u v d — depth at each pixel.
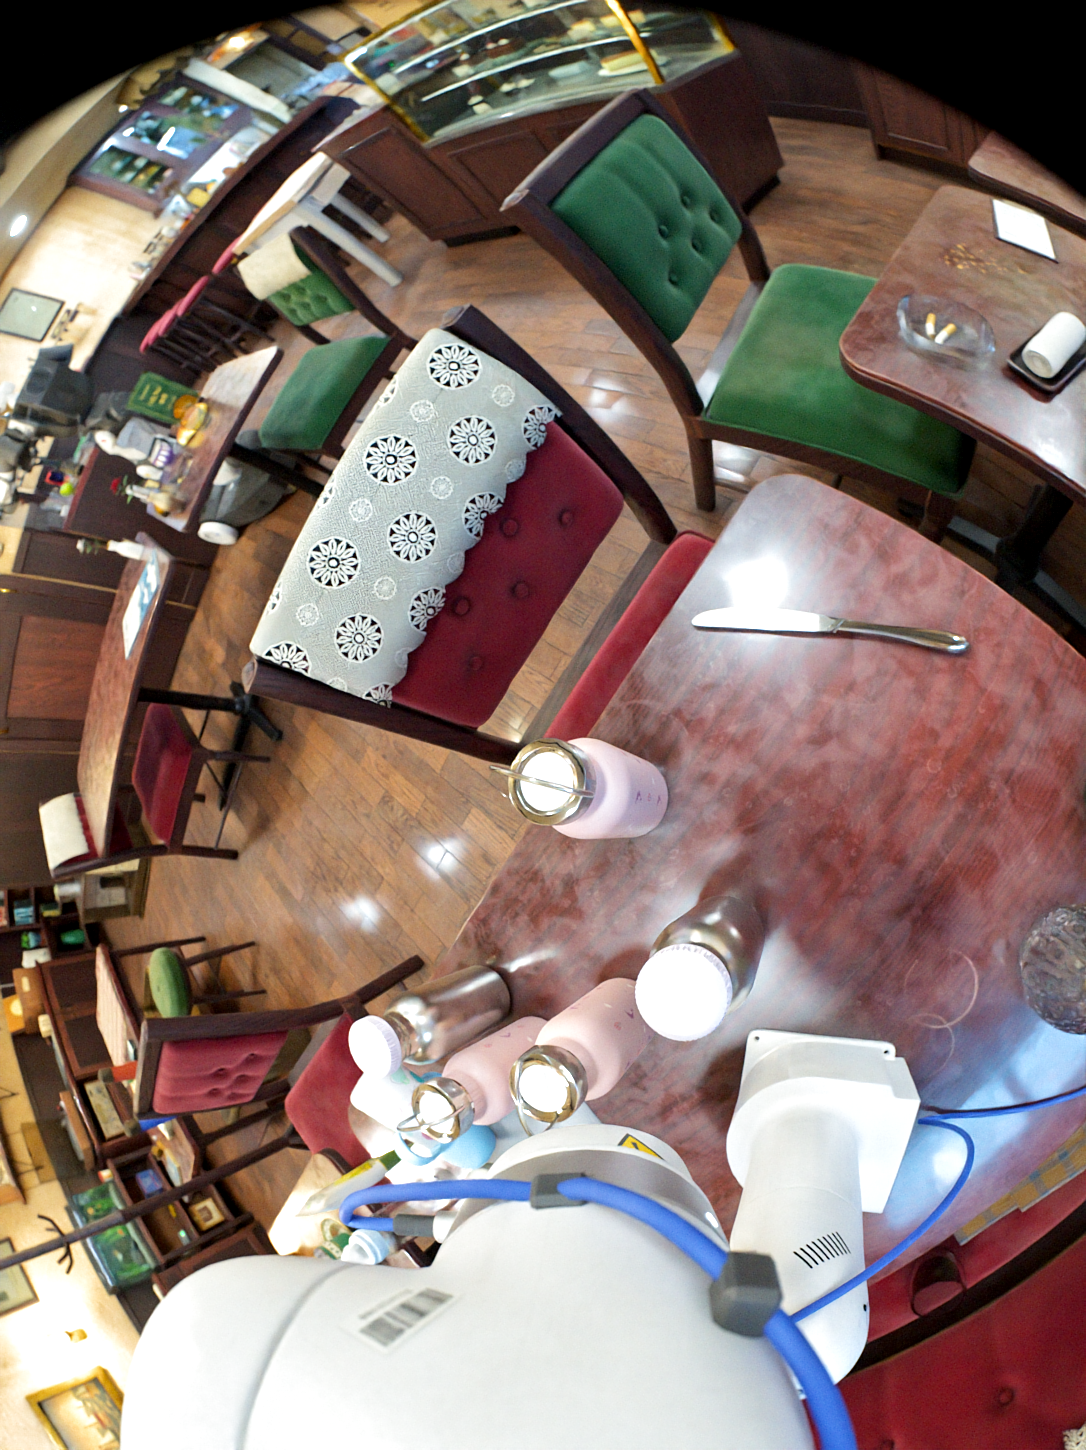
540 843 0.486
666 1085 0.436
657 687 0.409
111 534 1.582
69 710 1.982
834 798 0.341
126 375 2.102
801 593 0.330
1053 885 0.243
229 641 1.973
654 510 0.570
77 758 2.168
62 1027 2.575
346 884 1.608
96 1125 2.562
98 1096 2.452
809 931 0.360
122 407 0.968
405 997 0.430
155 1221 2.337
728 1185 0.406
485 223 0.892
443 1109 0.367
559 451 0.436
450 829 1.353
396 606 0.473
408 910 1.465
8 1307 1.270
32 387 0.719
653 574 0.621
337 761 1.585
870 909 0.332
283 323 1.815
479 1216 0.096
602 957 0.462
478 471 0.405
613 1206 0.078
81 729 2.097
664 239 0.307
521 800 0.305
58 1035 2.513
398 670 0.542
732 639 0.368
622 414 0.945
